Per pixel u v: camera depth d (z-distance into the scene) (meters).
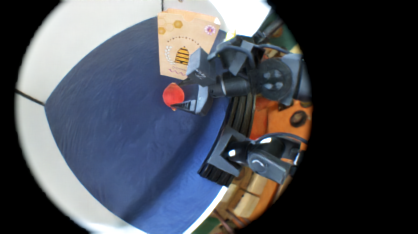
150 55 0.438
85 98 0.347
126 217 0.166
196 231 0.471
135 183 0.227
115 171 0.240
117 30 0.577
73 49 0.383
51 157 0.181
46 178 0.103
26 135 0.124
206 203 0.190
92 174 0.227
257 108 1.202
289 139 0.075
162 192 0.216
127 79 0.378
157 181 0.232
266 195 0.399
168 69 0.340
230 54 0.123
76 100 0.345
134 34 0.556
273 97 0.072
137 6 0.525
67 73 0.432
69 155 0.245
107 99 0.342
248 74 0.109
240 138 0.233
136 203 0.196
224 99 0.338
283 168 0.051
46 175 0.110
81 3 0.216
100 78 0.389
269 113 1.124
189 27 0.170
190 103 0.226
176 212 0.182
